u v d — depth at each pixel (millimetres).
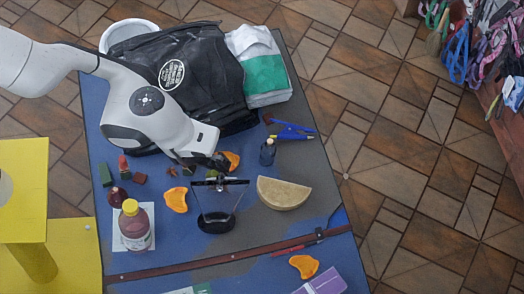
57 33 3086
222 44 1615
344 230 1313
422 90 2582
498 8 2188
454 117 2451
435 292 1915
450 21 2702
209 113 1501
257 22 2991
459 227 2083
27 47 1151
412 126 2463
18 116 2762
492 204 2114
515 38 1979
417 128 2451
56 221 2369
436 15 2638
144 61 1639
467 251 2000
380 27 2872
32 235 1575
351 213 2236
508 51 2066
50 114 2753
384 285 1991
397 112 2526
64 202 2440
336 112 2578
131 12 3130
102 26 3086
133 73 1283
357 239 2152
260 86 1546
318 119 2567
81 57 1234
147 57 1645
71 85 2854
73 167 2551
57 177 2525
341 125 2528
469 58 2413
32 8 3225
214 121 1504
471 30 2348
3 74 1132
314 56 2805
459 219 2108
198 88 1538
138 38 1718
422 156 2351
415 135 2429
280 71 1564
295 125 1506
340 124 2533
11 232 1586
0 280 2205
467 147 2333
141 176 1485
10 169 1726
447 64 2562
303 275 1246
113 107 1241
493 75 2205
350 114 2560
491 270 1914
